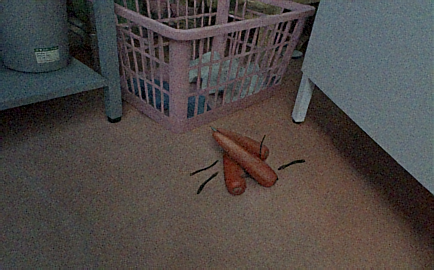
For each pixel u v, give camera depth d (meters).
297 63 1.296
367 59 0.594
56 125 0.769
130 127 0.792
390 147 0.543
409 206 0.655
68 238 0.515
